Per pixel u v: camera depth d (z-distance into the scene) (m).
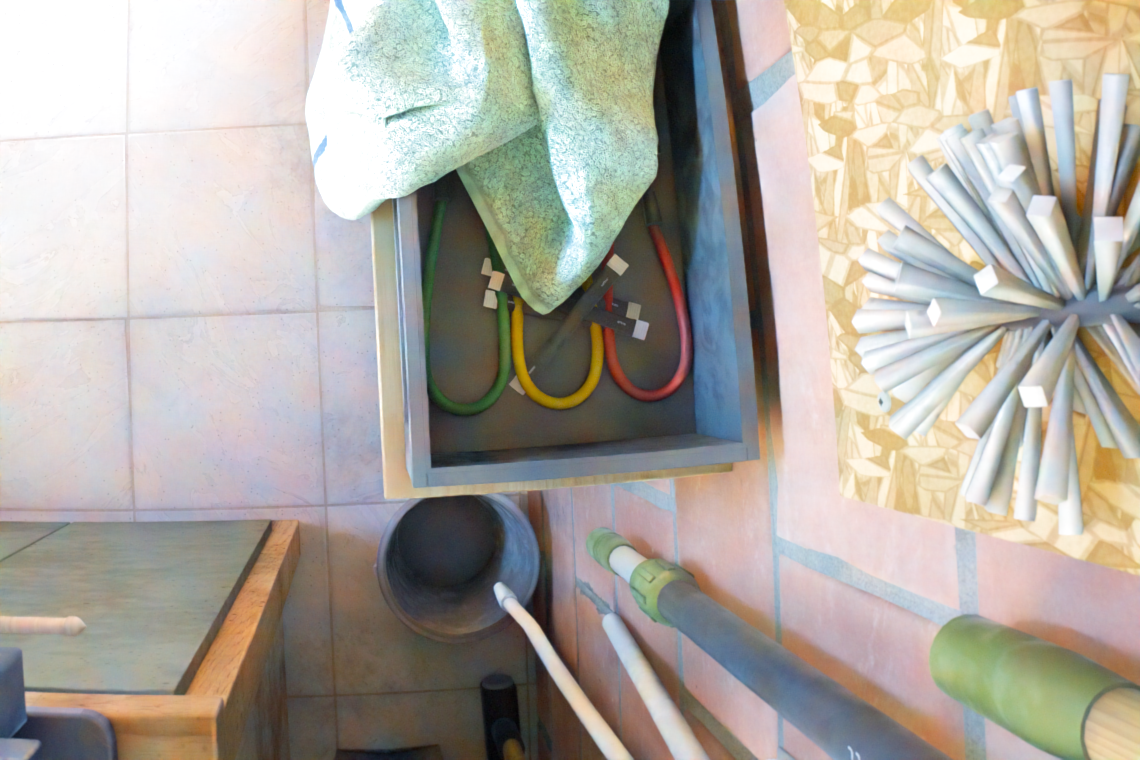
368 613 1.386
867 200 0.389
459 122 0.521
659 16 0.555
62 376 1.455
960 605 0.342
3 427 1.441
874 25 0.374
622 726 0.867
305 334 1.464
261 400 1.446
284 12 1.560
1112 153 0.197
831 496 0.457
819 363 0.473
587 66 0.539
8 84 1.543
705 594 0.592
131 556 1.072
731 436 0.526
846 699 0.376
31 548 1.117
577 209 0.544
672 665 0.720
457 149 0.526
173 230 1.495
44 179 1.513
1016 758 0.299
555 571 1.211
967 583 0.339
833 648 0.448
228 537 1.187
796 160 0.495
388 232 0.624
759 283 0.552
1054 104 0.210
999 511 0.232
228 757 0.616
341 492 1.420
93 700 0.555
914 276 0.242
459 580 1.389
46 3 1.568
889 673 0.391
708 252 0.559
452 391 0.593
